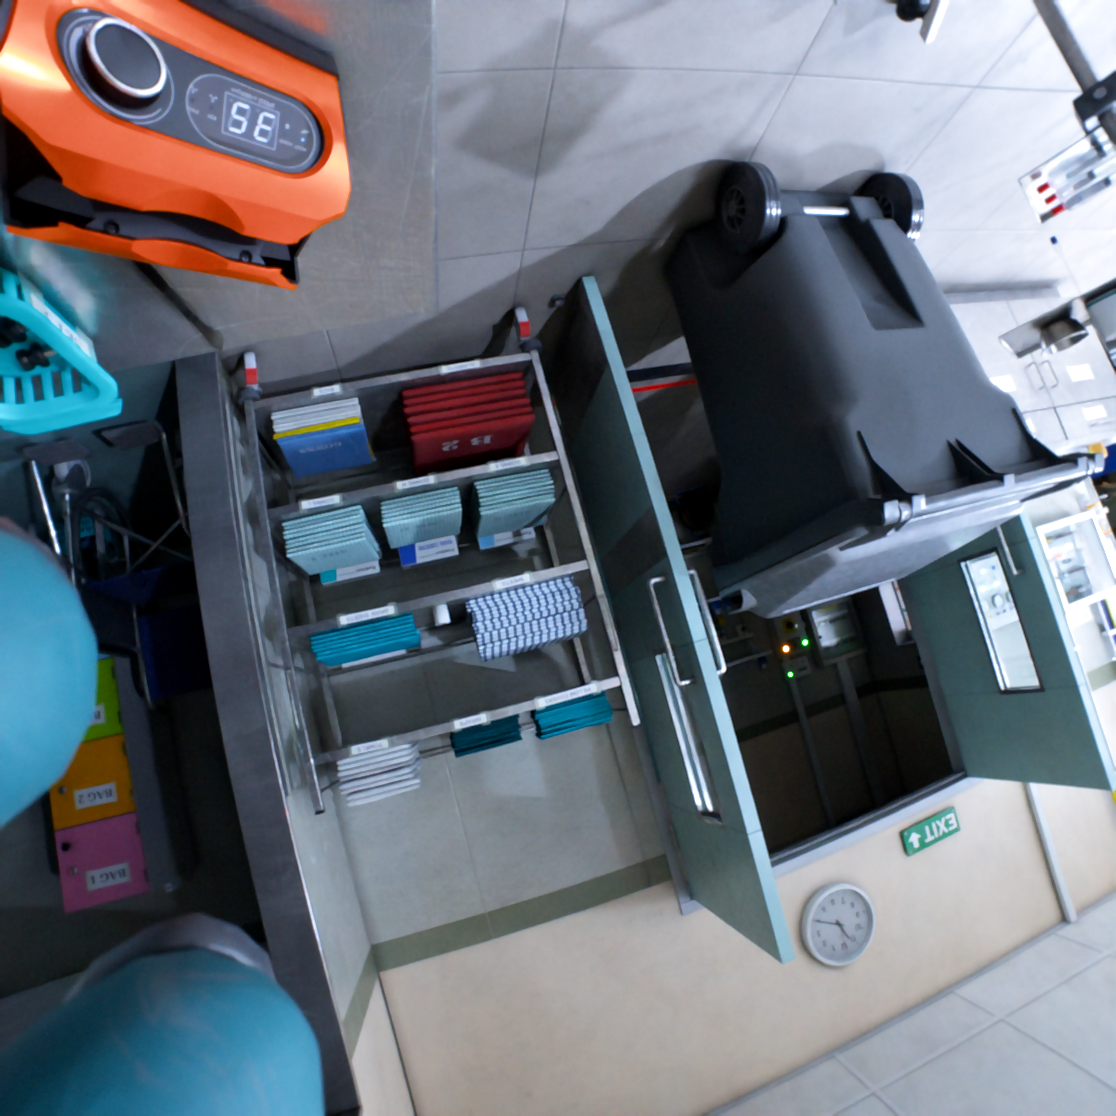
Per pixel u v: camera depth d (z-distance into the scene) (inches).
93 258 14.83
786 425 61.57
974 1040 79.77
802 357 59.25
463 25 41.66
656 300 87.72
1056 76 59.89
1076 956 89.71
